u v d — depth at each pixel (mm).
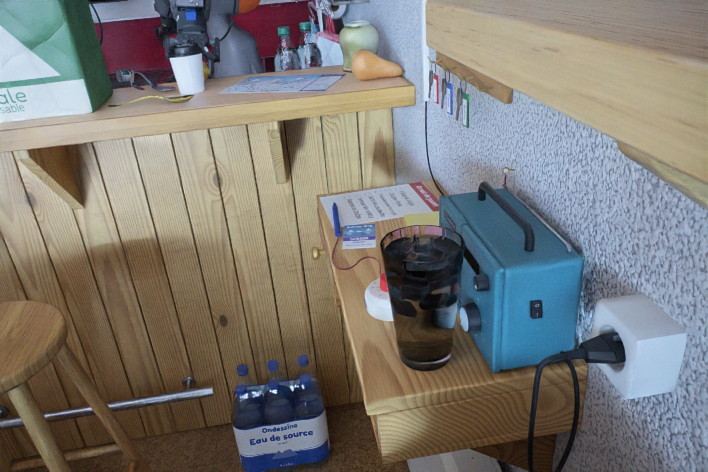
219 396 1834
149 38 3025
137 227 1543
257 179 1534
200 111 1181
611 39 132
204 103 1222
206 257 1613
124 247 1563
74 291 1598
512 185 766
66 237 1526
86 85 1199
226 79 1460
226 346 1754
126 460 1782
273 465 1663
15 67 1149
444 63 956
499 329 584
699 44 118
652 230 478
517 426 642
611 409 585
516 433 648
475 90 859
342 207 1059
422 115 1201
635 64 121
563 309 585
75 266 1566
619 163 512
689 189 191
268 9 3049
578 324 631
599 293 577
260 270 1656
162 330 1695
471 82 837
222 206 1554
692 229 429
